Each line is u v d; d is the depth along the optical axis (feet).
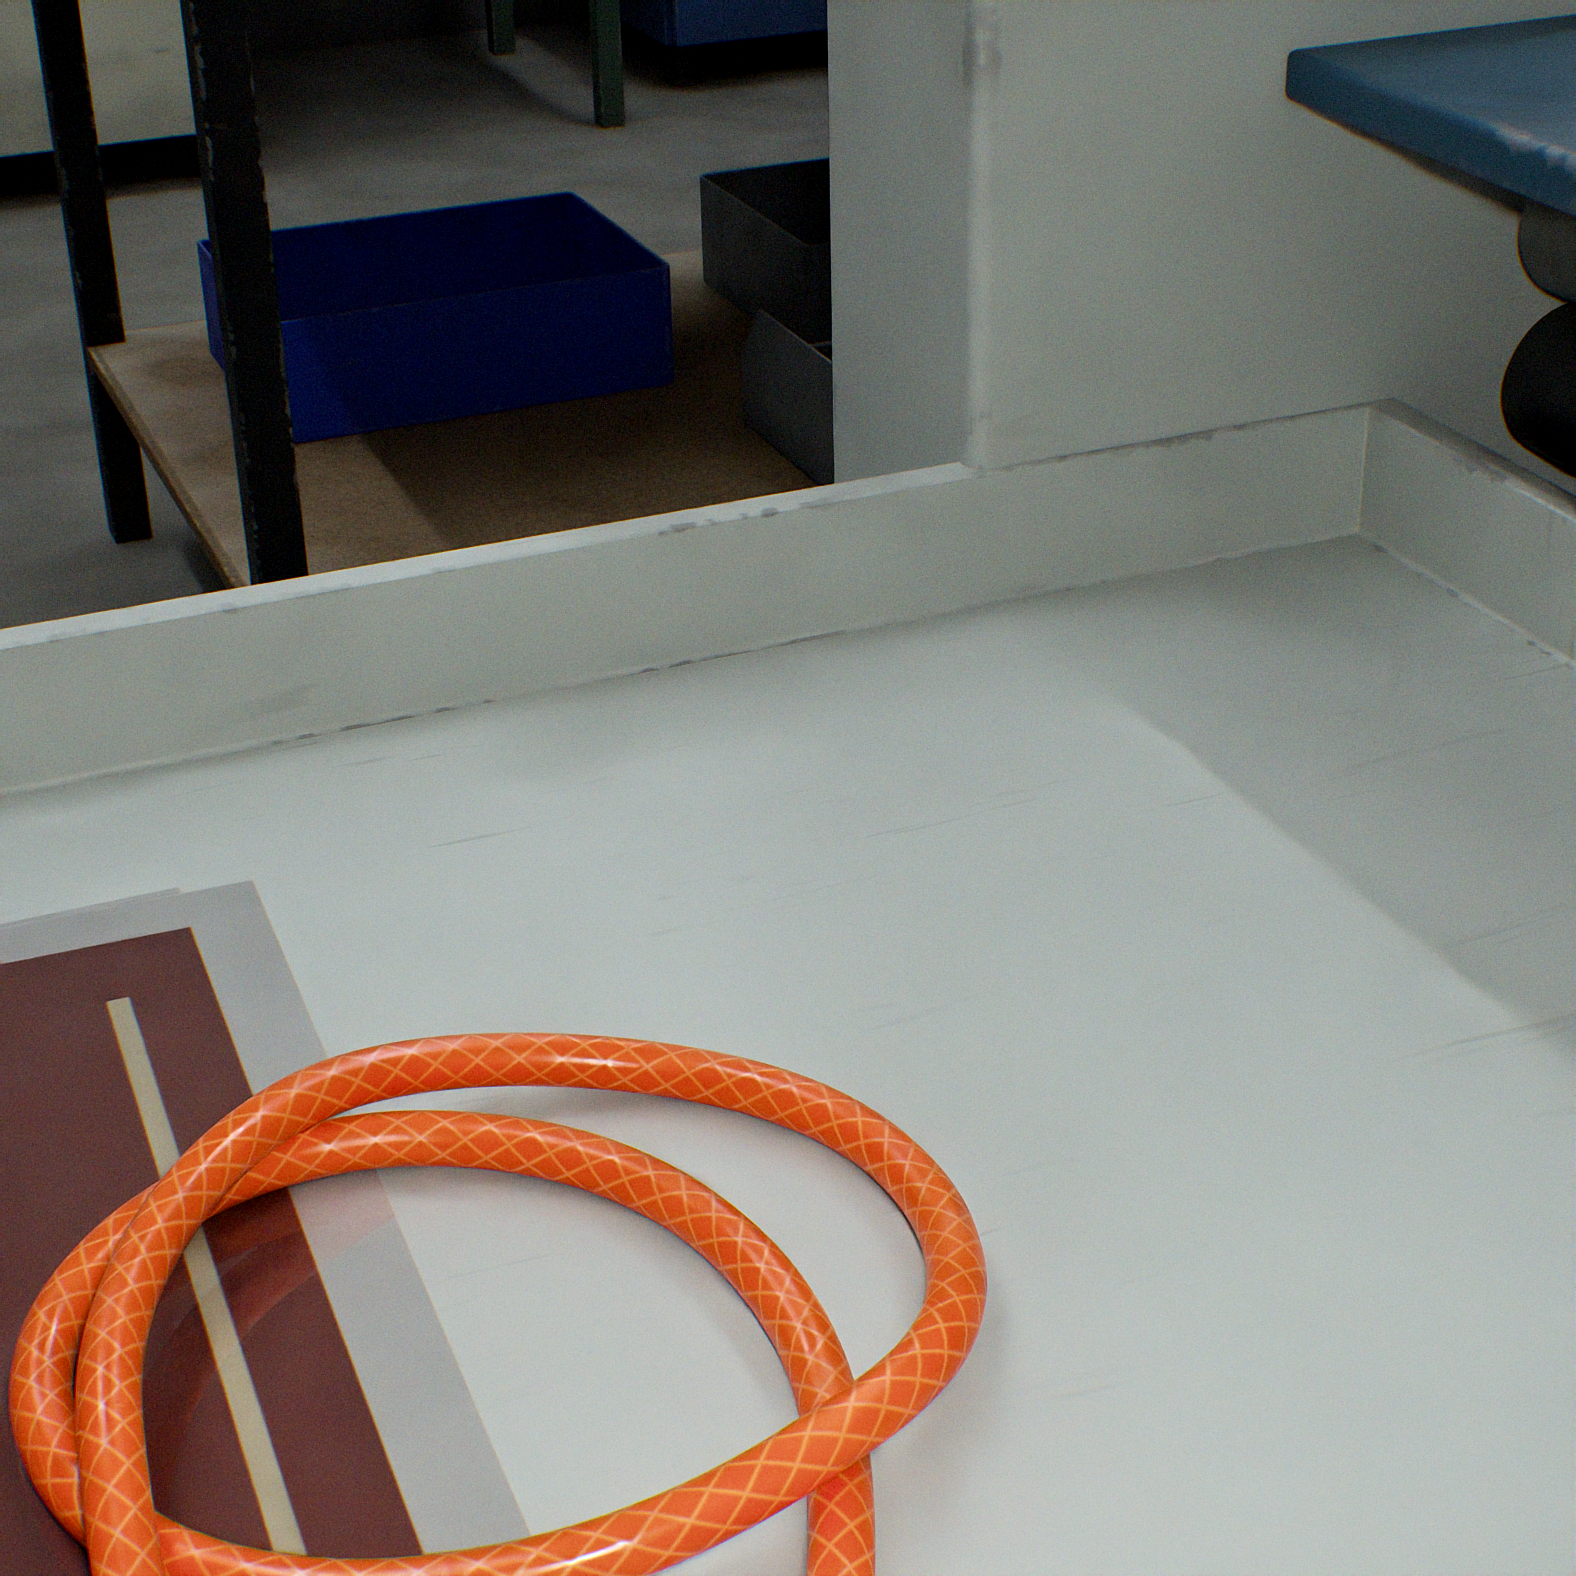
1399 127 2.513
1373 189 2.773
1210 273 2.741
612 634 2.646
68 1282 1.774
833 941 2.217
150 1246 1.748
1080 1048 2.072
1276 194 2.731
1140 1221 1.881
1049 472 2.760
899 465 2.897
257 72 16.042
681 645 2.681
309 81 15.819
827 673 2.659
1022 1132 1.977
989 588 2.792
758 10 15.255
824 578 2.711
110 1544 1.519
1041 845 2.350
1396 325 2.855
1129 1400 1.720
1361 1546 1.603
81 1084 2.047
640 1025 2.113
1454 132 2.438
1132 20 2.588
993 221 2.622
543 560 2.584
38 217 13.463
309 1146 1.912
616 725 2.570
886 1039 2.088
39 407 11.045
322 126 14.905
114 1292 1.702
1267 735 2.523
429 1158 1.929
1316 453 2.878
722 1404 1.725
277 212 13.449
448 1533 1.620
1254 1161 1.940
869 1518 1.588
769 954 2.201
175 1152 1.967
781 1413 1.716
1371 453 2.889
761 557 2.673
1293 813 2.390
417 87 15.636
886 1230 1.879
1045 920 2.239
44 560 9.649
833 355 3.004
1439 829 2.359
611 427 8.624
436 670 2.590
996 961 2.184
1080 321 2.706
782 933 2.230
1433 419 2.834
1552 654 2.660
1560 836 2.344
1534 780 2.434
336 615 2.526
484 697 2.620
